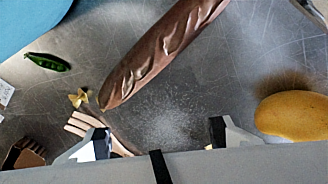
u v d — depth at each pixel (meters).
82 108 0.508
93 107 0.499
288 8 0.336
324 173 0.125
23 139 0.577
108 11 0.406
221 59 0.389
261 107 0.366
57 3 0.351
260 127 0.367
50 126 0.553
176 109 0.449
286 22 0.344
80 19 0.426
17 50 0.340
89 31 0.431
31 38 0.350
